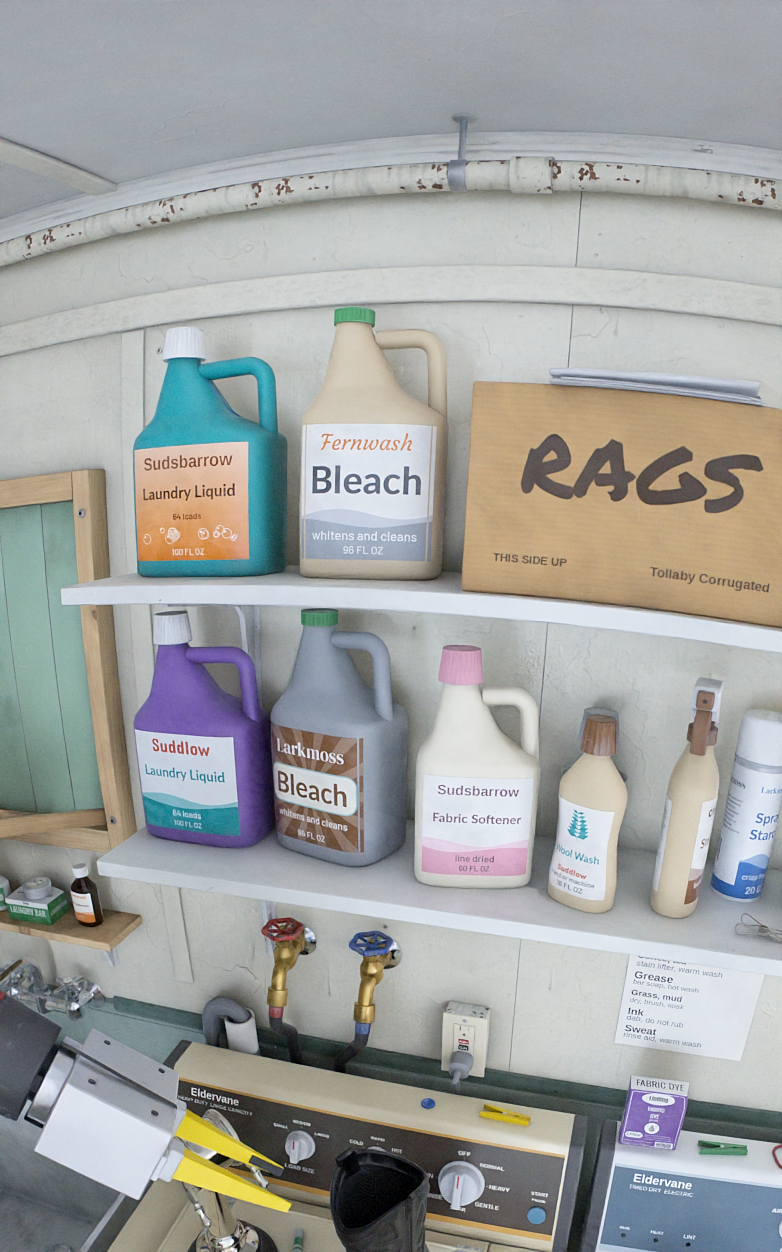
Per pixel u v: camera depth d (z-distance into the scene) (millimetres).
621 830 1049
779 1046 1167
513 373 795
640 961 1137
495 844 895
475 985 1212
